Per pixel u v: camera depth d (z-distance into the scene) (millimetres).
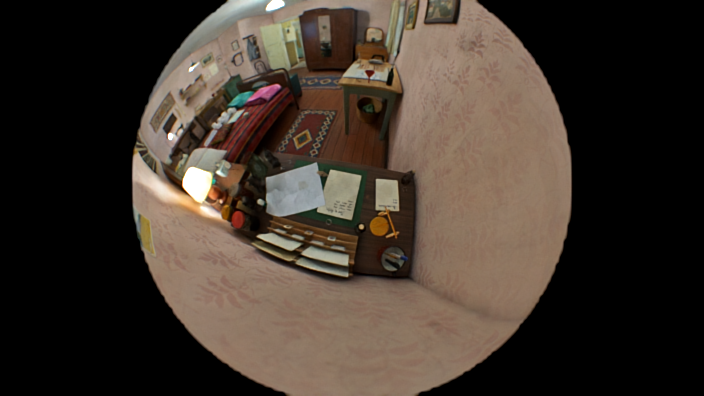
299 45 3462
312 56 2410
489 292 81
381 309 171
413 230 499
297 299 159
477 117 198
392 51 1164
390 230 467
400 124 1015
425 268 327
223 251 196
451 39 178
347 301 195
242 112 1278
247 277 157
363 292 252
